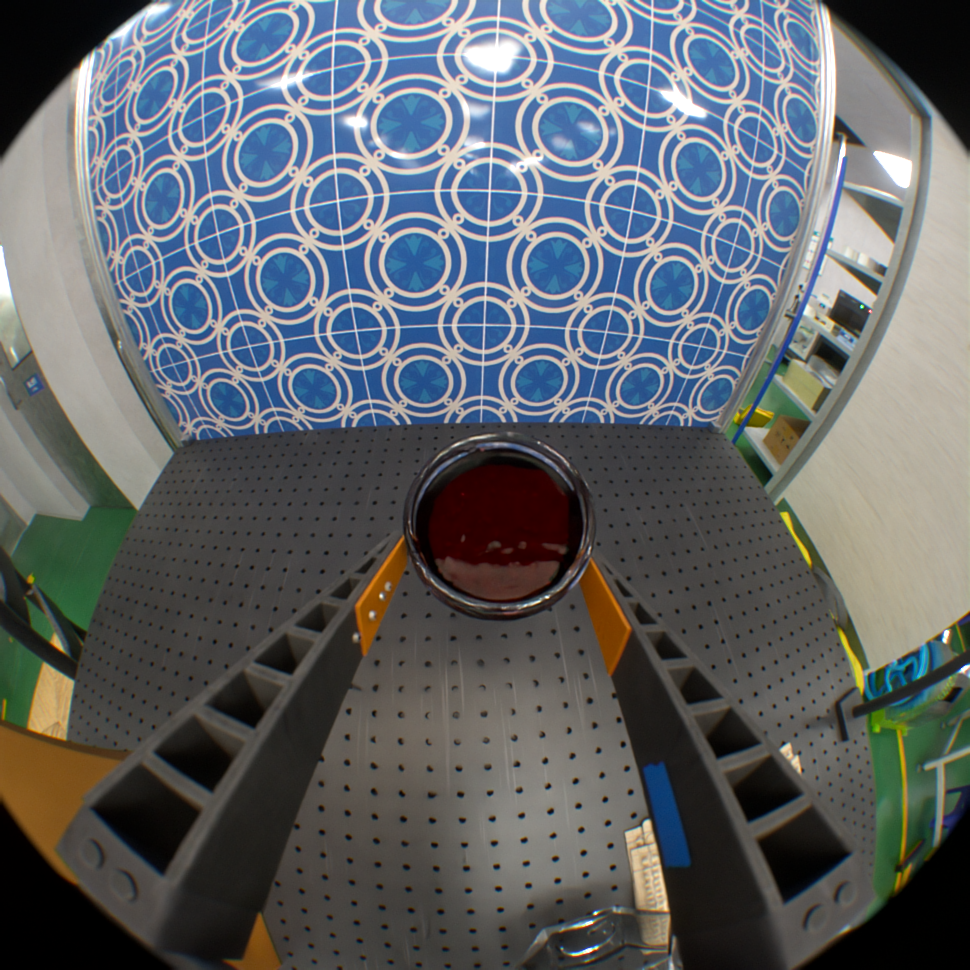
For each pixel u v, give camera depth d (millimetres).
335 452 475
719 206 270
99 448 712
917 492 458
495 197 287
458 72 167
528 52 147
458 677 275
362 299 366
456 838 169
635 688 61
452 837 170
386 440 500
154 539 337
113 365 568
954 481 299
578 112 205
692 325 410
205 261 275
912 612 417
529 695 265
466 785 205
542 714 252
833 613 574
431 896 124
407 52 139
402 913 106
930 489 402
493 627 311
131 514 1121
